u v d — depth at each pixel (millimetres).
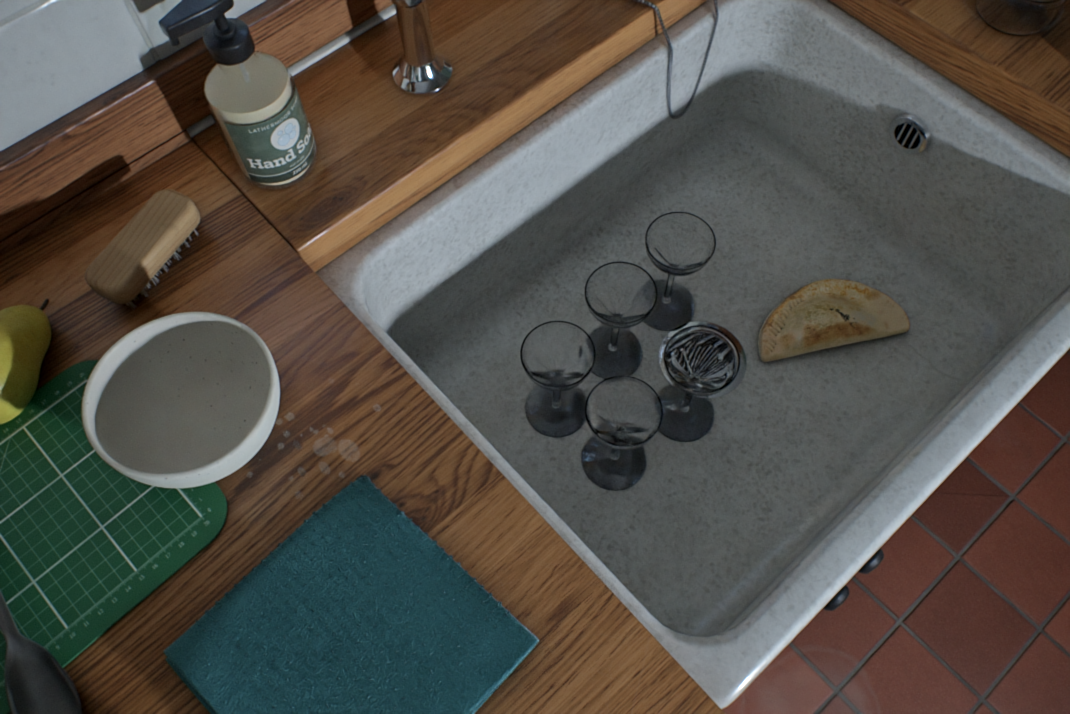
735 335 891
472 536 562
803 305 887
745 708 1356
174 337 593
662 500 812
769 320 885
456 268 815
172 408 598
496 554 556
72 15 593
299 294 647
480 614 528
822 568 589
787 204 964
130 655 531
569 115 777
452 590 536
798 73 894
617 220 954
